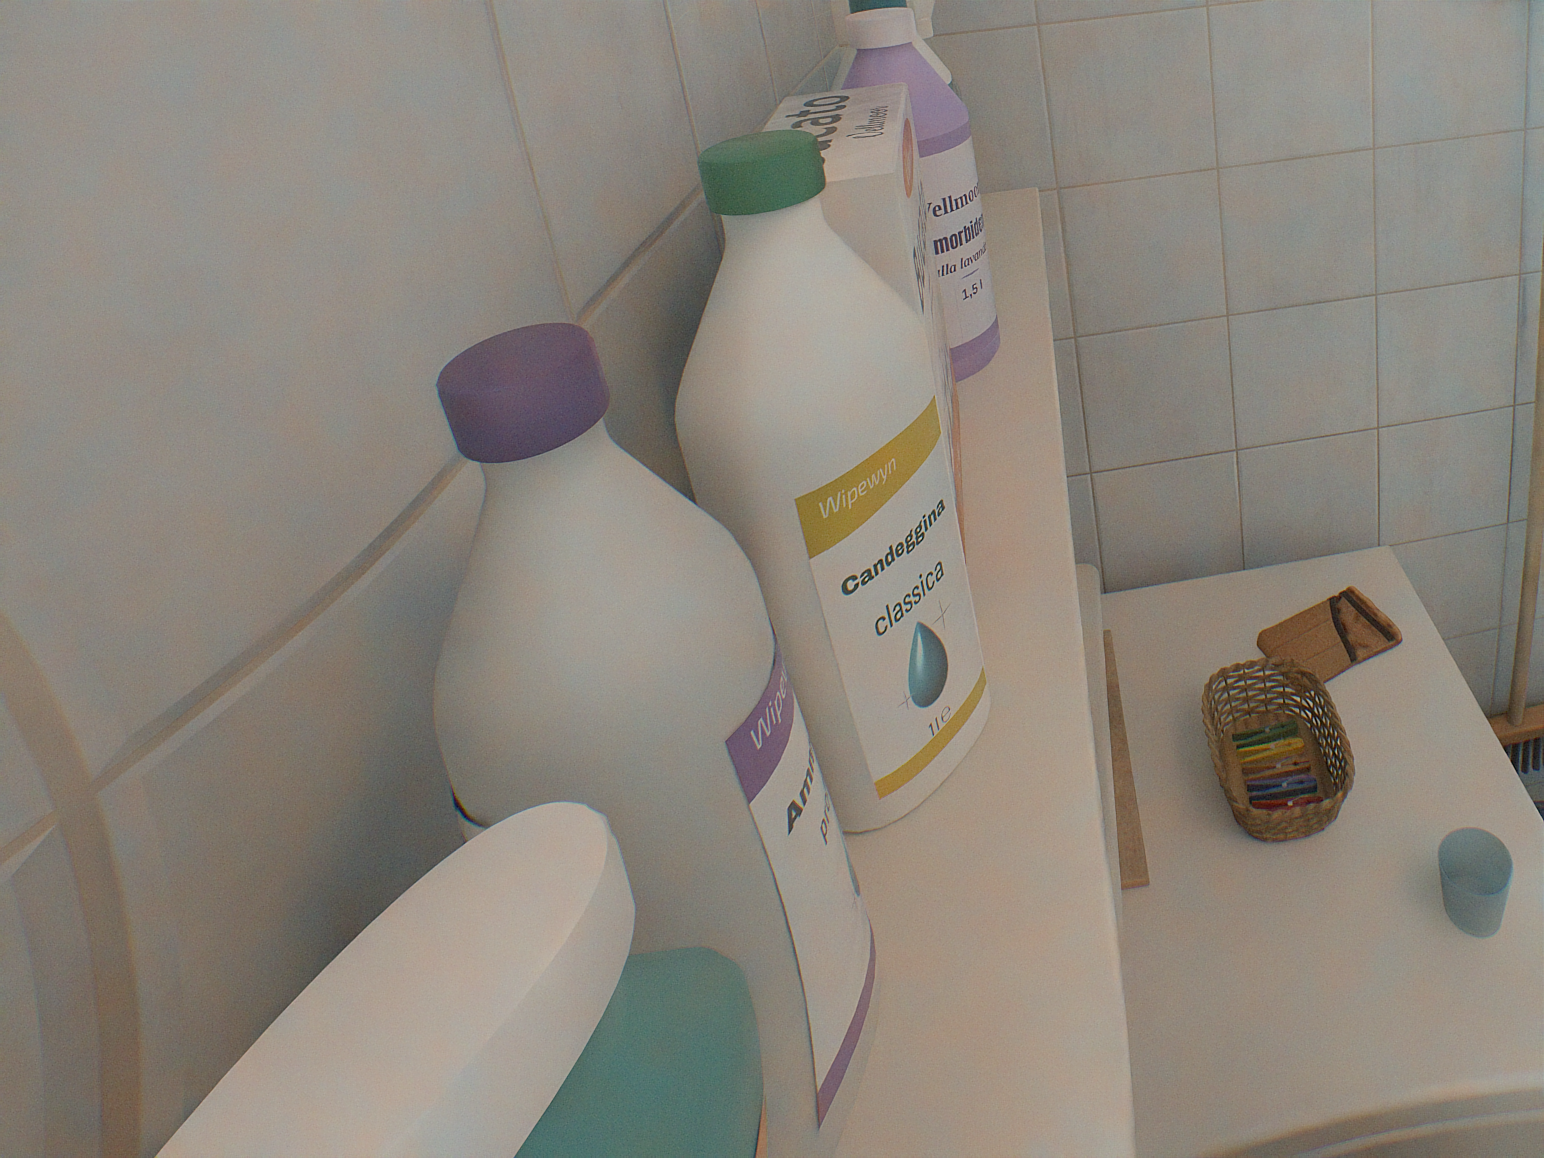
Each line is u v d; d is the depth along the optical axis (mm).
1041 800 367
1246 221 1190
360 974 137
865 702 339
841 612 326
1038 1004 293
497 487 208
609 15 478
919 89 642
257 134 240
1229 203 1180
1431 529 1366
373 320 271
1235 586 1249
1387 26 1141
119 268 212
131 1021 231
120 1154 237
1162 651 1155
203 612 223
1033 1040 285
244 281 232
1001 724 406
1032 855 343
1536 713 1444
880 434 332
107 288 210
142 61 221
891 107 528
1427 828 890
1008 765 385
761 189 303
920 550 354
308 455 244
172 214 220
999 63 1093
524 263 368
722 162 301
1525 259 1257
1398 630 1127
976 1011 293
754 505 305
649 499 229
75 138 210
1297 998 759
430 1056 127
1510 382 1310
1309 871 862
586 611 206
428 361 295
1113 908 323
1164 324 1216
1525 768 1446
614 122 471
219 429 225
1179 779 980
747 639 235
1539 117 1201
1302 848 886
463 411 199
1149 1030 749
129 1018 230
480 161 344
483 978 131
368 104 280
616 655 207
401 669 267
